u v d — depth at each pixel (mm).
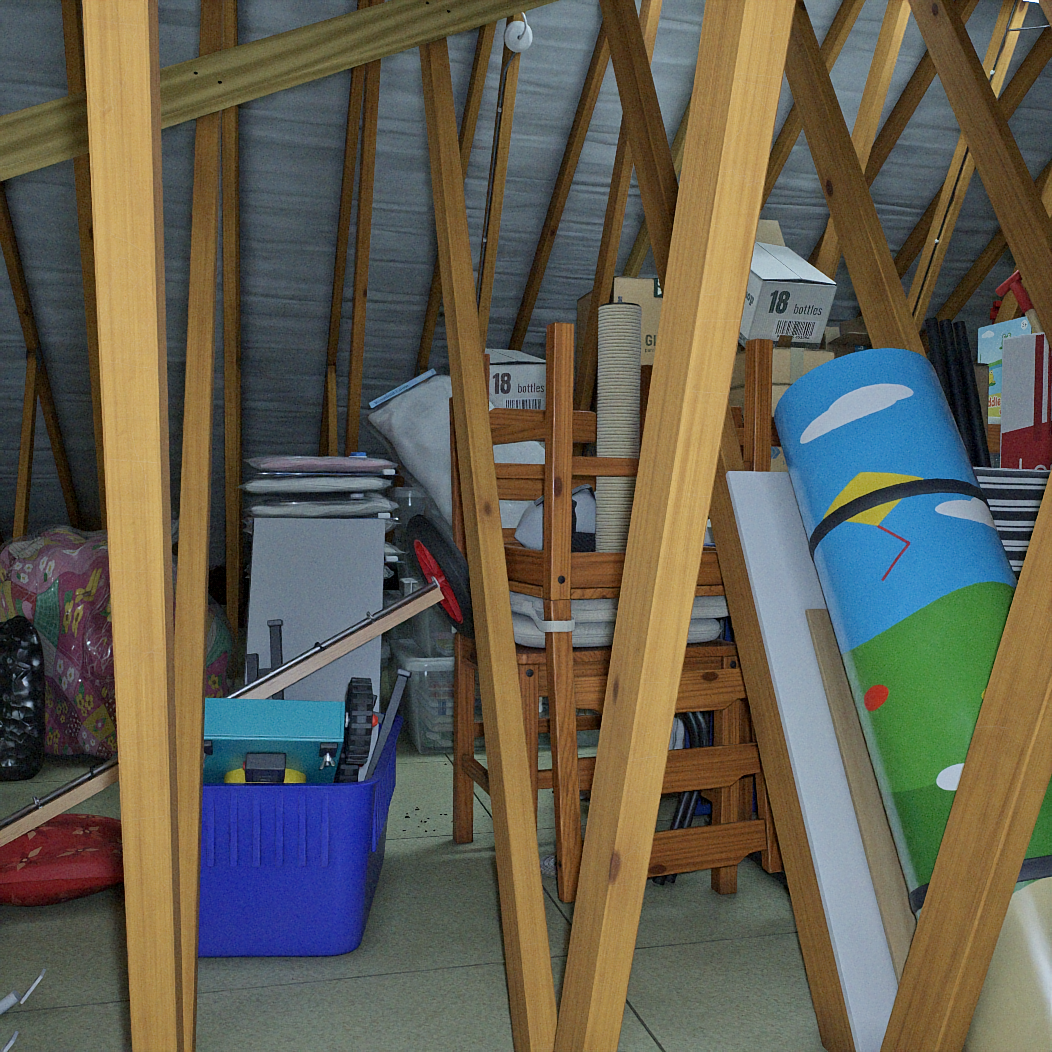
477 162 3892
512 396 3864
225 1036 1348
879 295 1928
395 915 1744
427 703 2955
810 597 1540
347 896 1577
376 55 1865
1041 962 1094
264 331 4464
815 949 1361
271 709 1472
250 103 3566
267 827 1554
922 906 1216
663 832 1698
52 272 4049
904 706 1270
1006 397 2317
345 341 4585
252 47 1782
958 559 1315
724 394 777
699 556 823
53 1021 1381
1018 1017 1088
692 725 1959
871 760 1344
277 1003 1437
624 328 1862
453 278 1684
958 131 4072
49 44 3299
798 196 4236
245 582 6124
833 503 1422
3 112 3471
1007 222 2180
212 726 1443
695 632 1835
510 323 4630
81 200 3002
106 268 647
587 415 2257
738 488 1603
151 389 680
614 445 1868
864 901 1342
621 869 924
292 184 3860
